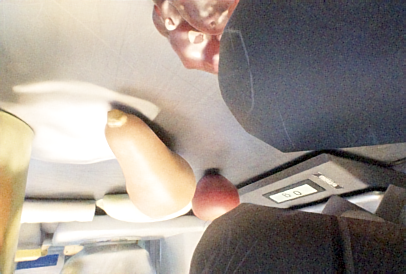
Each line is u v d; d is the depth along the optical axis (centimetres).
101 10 9.0
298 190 29.7
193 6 6.5
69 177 26.0
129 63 11.6
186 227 53.5
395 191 11.2
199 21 6.9
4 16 8.8
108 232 43.2
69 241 49.6
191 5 6.4
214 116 17.2
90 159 22.1
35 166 22.2
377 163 34.3
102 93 13.5
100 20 9.4
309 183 27.9
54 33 9.7
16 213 13.0
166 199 17.6
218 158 25.4
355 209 11.3
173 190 17.6
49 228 59.5
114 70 12.0
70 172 24.7
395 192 11.2
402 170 40.3
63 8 8.8
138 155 14.8
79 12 9.0
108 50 10.8
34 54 10.5
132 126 14.0
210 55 8.5
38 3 8.5
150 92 13.9
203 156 24.4
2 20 9.0
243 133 20.4
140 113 15.8
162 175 16.6
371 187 27.3
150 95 14.1
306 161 26.4
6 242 11.8
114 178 28.0
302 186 28.7
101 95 13.7
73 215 33.6
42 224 52.8
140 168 15.5
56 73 11.7
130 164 15.2
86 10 9.0
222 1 6.4
